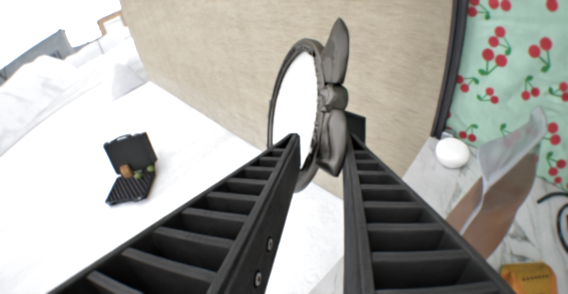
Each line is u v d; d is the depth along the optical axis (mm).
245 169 77
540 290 188
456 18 349
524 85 324
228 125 2139
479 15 328
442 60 572
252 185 68
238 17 1132
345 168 84
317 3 765
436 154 482
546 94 291
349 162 79
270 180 68
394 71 714
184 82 2447
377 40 693
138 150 1804
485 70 379
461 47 374
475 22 342
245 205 60
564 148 294
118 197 1673
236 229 53
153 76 3658
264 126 1621
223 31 1310
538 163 361
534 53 277
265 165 85
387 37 661
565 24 198
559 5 191
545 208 313
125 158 1824
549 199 323
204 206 62
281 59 1095
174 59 2287
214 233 55
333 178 1357
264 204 58
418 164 487
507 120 389
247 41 1202
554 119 295
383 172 70
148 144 1849
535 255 259
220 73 1659
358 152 86
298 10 844
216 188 66
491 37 333
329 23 785
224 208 62
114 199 1675
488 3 300
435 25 529
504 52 327
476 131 465
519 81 330
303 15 844
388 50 686
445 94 463
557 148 309
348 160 82
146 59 3418
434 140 535
